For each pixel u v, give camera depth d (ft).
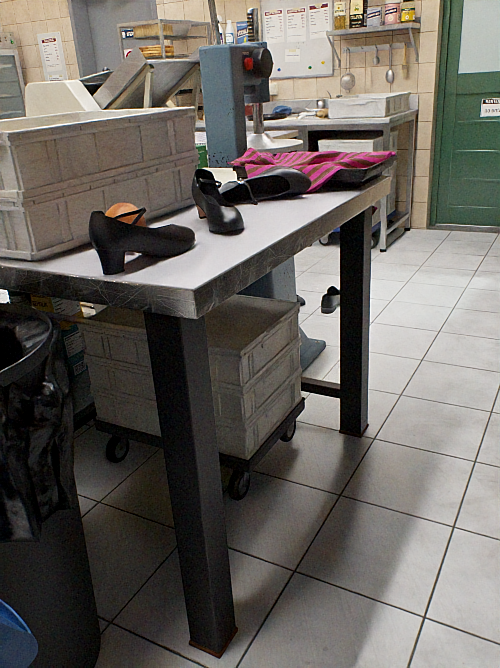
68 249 4.046
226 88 6.730
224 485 6.365
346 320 6.509
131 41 18.346
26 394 3.240
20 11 19.085
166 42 17.073
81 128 3.931
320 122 13.342
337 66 15.078
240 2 15.626
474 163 14.935
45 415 3.371
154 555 5.493
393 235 15.257
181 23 15.077
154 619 4.843
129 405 6.372
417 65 14.198
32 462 3.357
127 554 5.526
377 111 12.756
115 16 18.278
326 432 7.171
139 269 3.532
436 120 14.840
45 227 3.822
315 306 11.017
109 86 7.701
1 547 3.446
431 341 9.324
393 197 15.164
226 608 4.466
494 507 5.797
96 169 4.141
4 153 3.563
